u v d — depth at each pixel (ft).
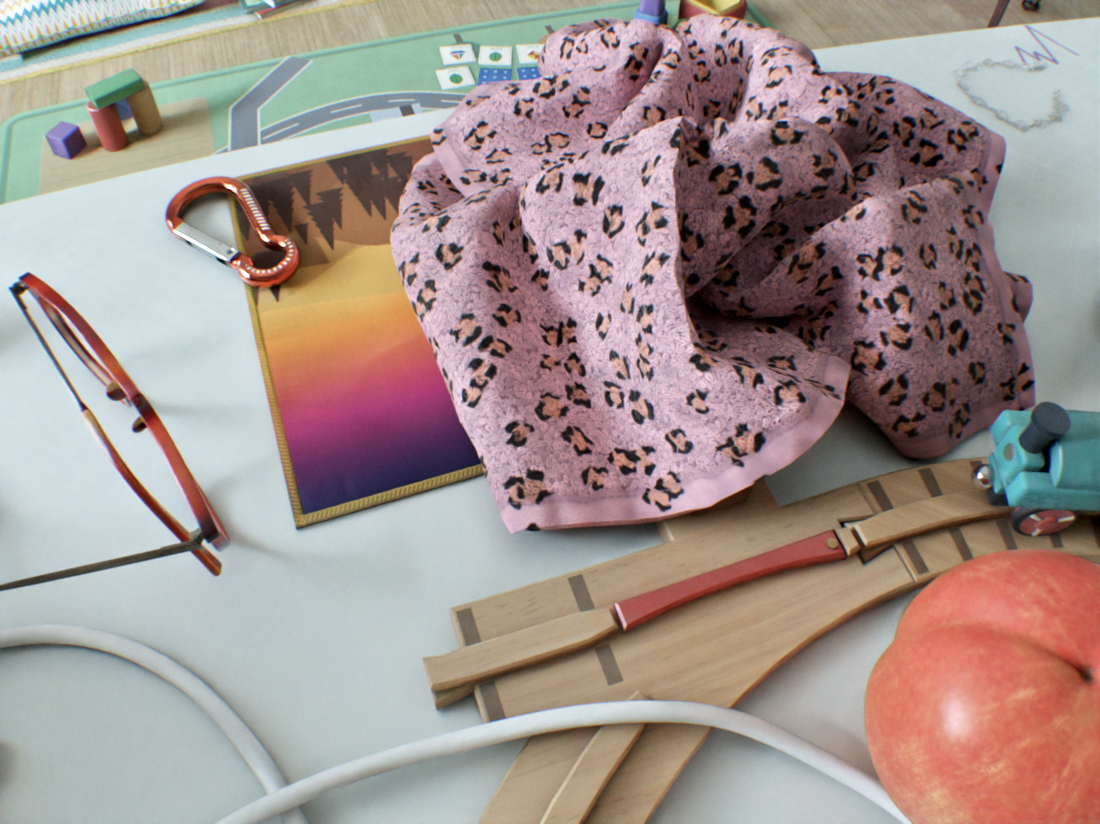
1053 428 0.798
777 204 0.947
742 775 0.794
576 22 4.936
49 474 0.953
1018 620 0.646
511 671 0.817
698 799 0.780
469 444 0.993
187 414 1.009
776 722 0.824
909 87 1.221
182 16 4.895
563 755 0.773
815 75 1.084
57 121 4.300
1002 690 0.610
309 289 1.122
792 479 0.986
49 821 0.737
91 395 1.019
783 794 0.784
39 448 0.973
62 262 1.147
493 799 0.748
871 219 0.914
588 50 1.250
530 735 0.768
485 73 4.590
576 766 0.752
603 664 0.824
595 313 0.975
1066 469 0.814
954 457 1.011
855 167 1.138
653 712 0.763
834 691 0.843
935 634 0.679
